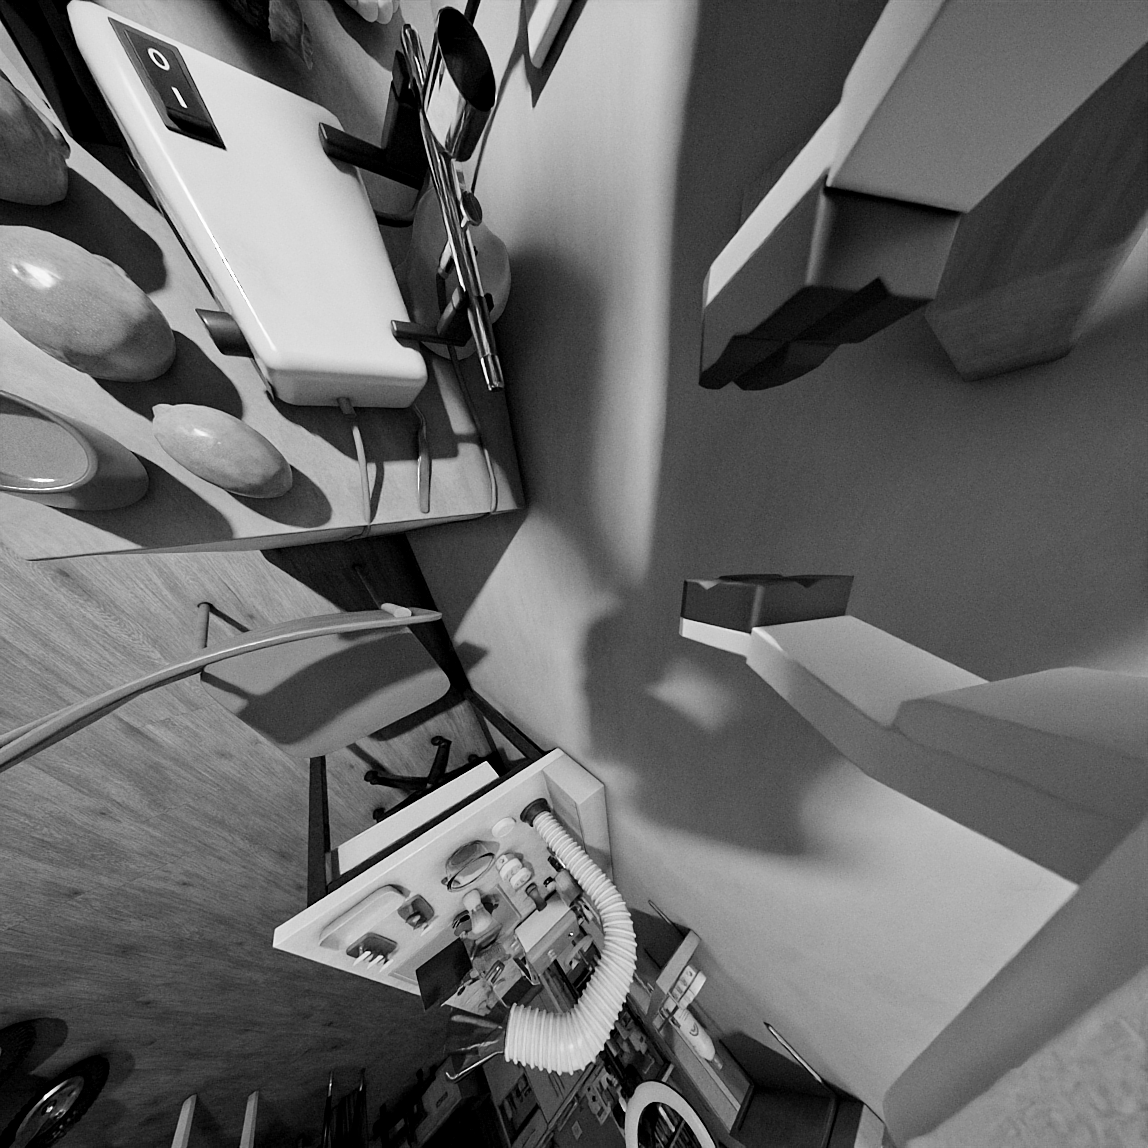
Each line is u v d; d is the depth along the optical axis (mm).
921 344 124
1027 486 121
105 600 683
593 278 204
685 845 481
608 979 430
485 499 334
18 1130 880
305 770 1092
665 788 446
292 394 198
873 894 262
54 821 764
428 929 598
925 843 212
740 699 272
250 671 533
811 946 360
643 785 494
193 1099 1314
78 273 133
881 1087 386
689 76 136
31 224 148
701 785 376
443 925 676
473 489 322
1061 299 63
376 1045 2081
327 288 168
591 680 462
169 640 766
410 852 535
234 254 147
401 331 187
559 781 639
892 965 283
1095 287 61
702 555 236
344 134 148
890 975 290
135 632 727
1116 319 96
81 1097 933
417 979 657
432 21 196
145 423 188
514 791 646
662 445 221
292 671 573
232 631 832
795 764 261
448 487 307
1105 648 125
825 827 268
